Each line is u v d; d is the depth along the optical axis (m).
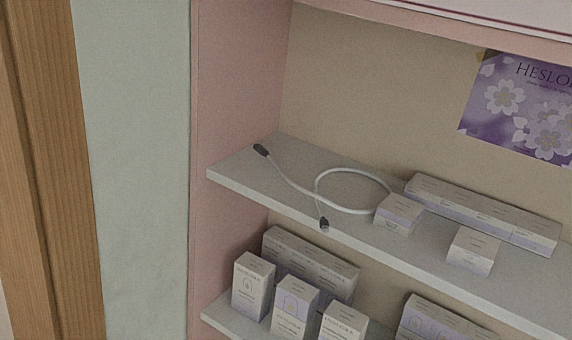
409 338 0.814
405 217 0.621
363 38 0.717
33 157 0.496
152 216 0.694
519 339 0.760
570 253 0.644
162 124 0.641
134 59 0.564
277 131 0.865
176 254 0.779
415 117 0.717
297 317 0.801
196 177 0.717
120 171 0.610
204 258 0.821
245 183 0.700
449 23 0.422
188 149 0.705
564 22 0.371
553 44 0.387
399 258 0.592
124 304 0.717
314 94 0.799
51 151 0.505
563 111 0.610
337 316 0.756
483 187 0.700
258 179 0.714
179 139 0.680
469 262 0.581
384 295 0.875
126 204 0.641
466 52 0.646
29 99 0.465
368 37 0.712
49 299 0.591
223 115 0.715
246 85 0.737
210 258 0.838
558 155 0.631
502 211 0.661
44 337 0.639
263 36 0.728
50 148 0.503
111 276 0.670
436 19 0.427
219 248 0.851
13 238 0.577
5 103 0.469
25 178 0.504
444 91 0.680
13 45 0.438
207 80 0.656
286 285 0.801
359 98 0.756
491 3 0.392
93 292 0.636
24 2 0.430
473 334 0.757
